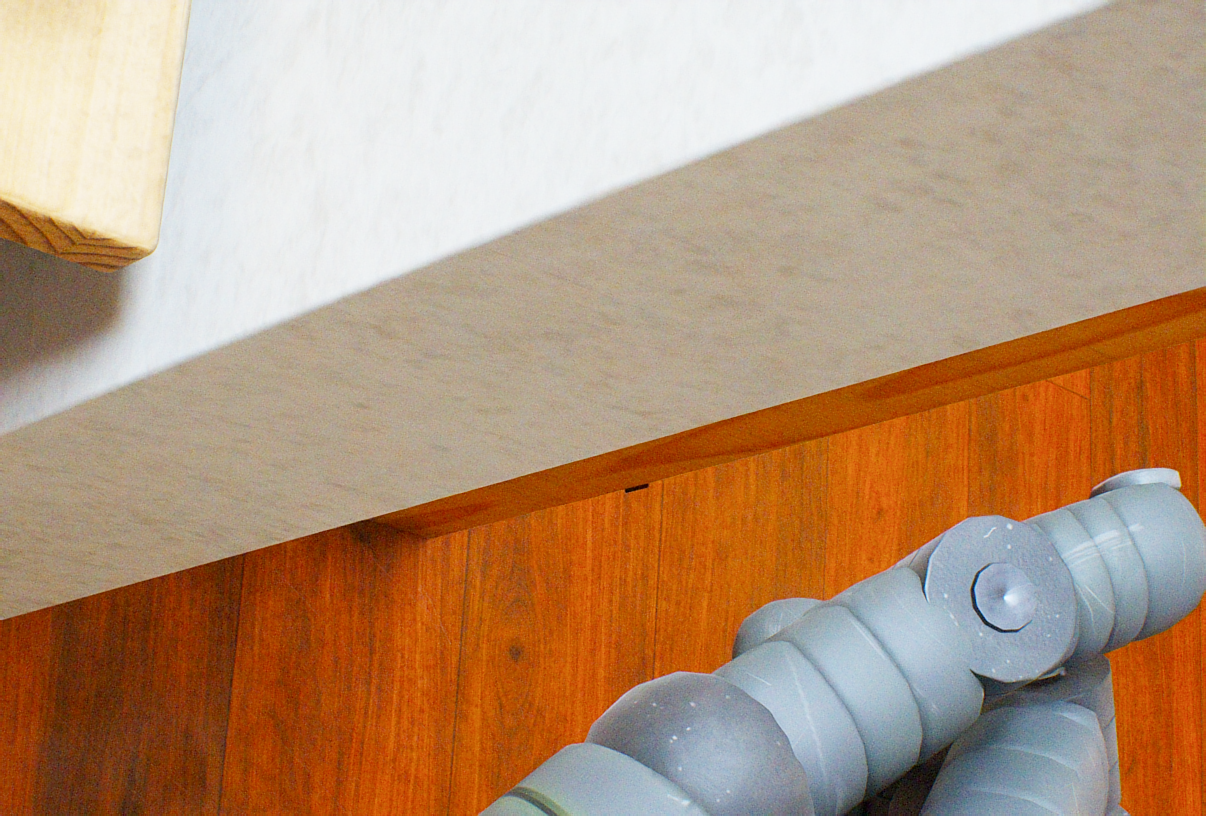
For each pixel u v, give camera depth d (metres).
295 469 0.683
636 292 0.538
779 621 0.276
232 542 0.764
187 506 0.727
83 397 0.636
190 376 0.611
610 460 1.478
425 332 0.571
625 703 0.215
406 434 0.646
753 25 0.466
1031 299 0.528
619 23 0.499
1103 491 0.241
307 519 0.733
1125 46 0.413
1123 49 0.414
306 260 0.567
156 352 0.611
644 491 1.833
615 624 1.783
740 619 1.879
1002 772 0.227
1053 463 2.218
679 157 0.472
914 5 0.433
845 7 0.447
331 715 1.585
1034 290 0.523
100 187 0.578
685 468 1.485
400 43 0.562
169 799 1.483
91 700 1.459
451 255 0.524
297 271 0.569
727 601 1.873
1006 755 0.230
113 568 0.806
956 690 0.220
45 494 0.725
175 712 1.500
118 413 0.644
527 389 0.606
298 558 1.592
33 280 0.677
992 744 0.233
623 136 0.488
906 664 0.218
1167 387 2.385
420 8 0.559
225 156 0.611
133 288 0.630
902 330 0.551
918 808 0.272
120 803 1.458
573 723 1.734
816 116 0.448
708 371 0.585
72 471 0.699
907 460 2.065
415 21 0.559
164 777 1.484
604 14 0.504
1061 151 0.455
